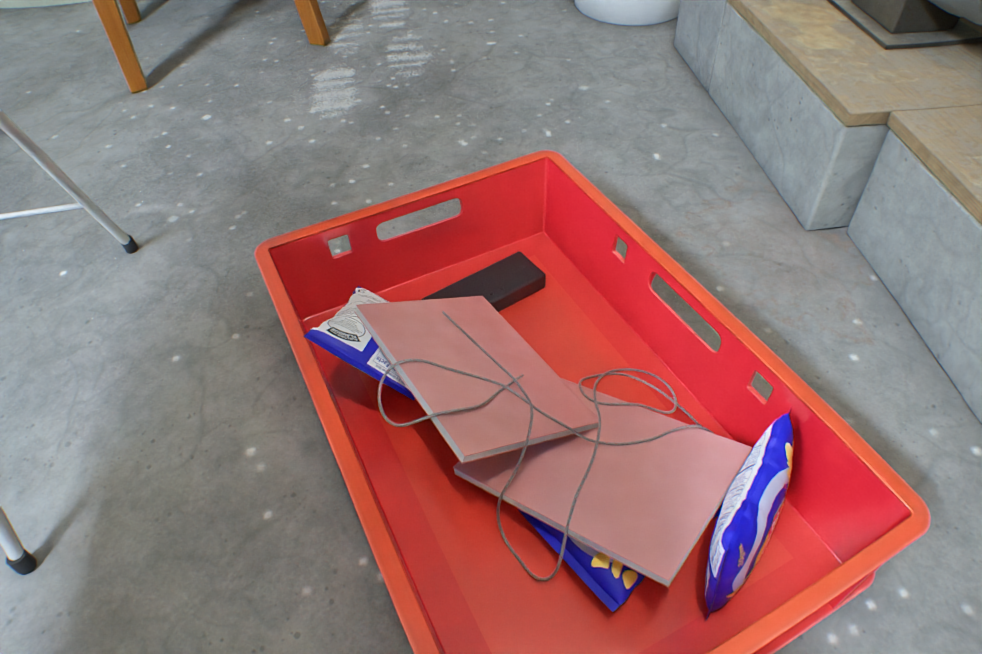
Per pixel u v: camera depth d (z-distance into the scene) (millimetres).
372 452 694
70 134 1184
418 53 1327
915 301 773
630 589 557
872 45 891
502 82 1233
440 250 862
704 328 798
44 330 843
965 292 687
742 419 662
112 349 815
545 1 1478
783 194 955
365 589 601
